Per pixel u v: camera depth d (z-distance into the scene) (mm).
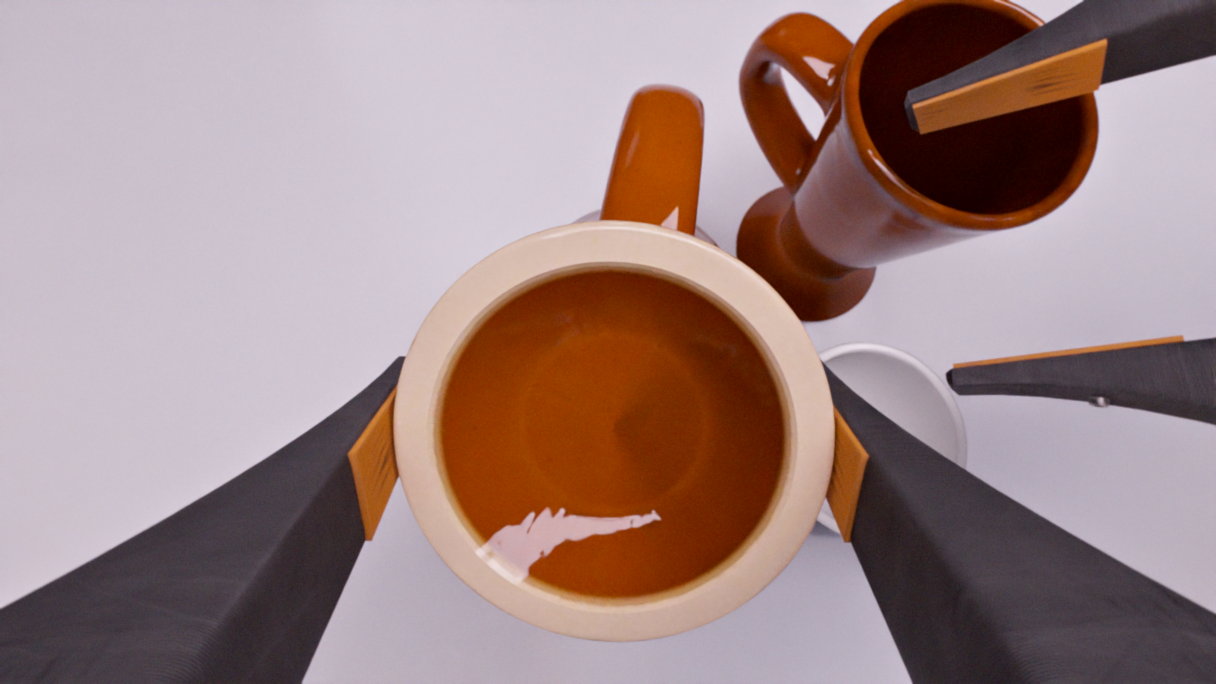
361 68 357
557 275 110
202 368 319
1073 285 360
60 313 320
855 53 207
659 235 106
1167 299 362
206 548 79
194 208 335
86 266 325
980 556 78
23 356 314
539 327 119
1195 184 379
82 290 323
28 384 312
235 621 71
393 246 338
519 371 123
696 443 125
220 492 89
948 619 77
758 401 116
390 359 326
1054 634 67
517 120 357
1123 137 382
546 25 370
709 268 107
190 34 354
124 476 306
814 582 318
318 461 97
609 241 107
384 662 298
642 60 370
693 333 117
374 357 326
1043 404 345
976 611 72
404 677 297
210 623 68
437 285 335
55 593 71
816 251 288
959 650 74
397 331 329
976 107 151
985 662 69
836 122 216
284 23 359
